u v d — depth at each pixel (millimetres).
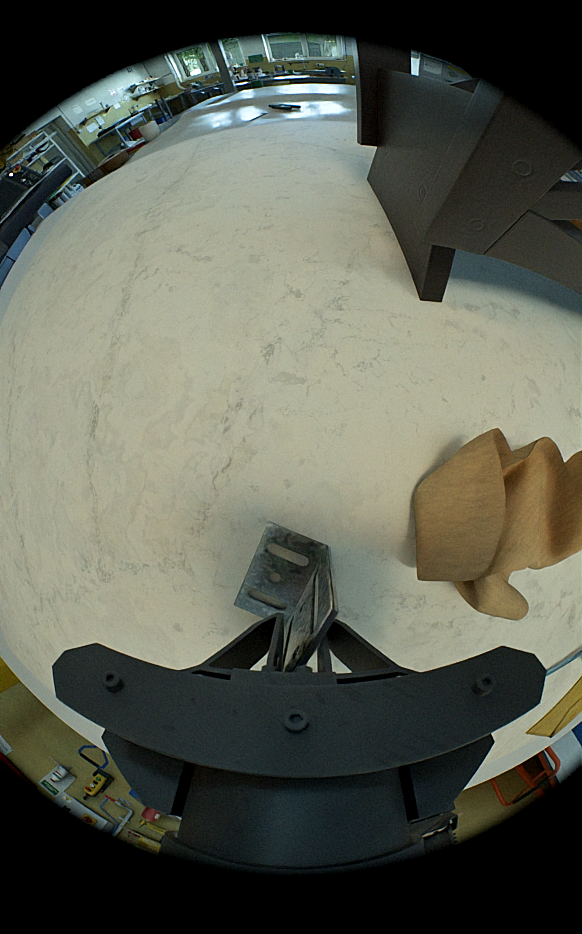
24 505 179
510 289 142
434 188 63
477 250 92
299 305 158
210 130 273
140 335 169
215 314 163
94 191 220
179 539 158
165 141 295
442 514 115
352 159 163
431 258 117
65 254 201
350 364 152
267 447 155
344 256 157
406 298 151
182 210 177
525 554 83
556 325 135
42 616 174
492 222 64
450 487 118
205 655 152
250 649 85
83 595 166
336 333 154
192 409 161
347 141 167
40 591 174
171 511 159
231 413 158
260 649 90
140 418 165
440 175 53
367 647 74
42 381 183
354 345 153
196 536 157
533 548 83
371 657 72
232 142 186
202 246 169
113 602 162
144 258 176
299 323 157
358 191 159
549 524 93
